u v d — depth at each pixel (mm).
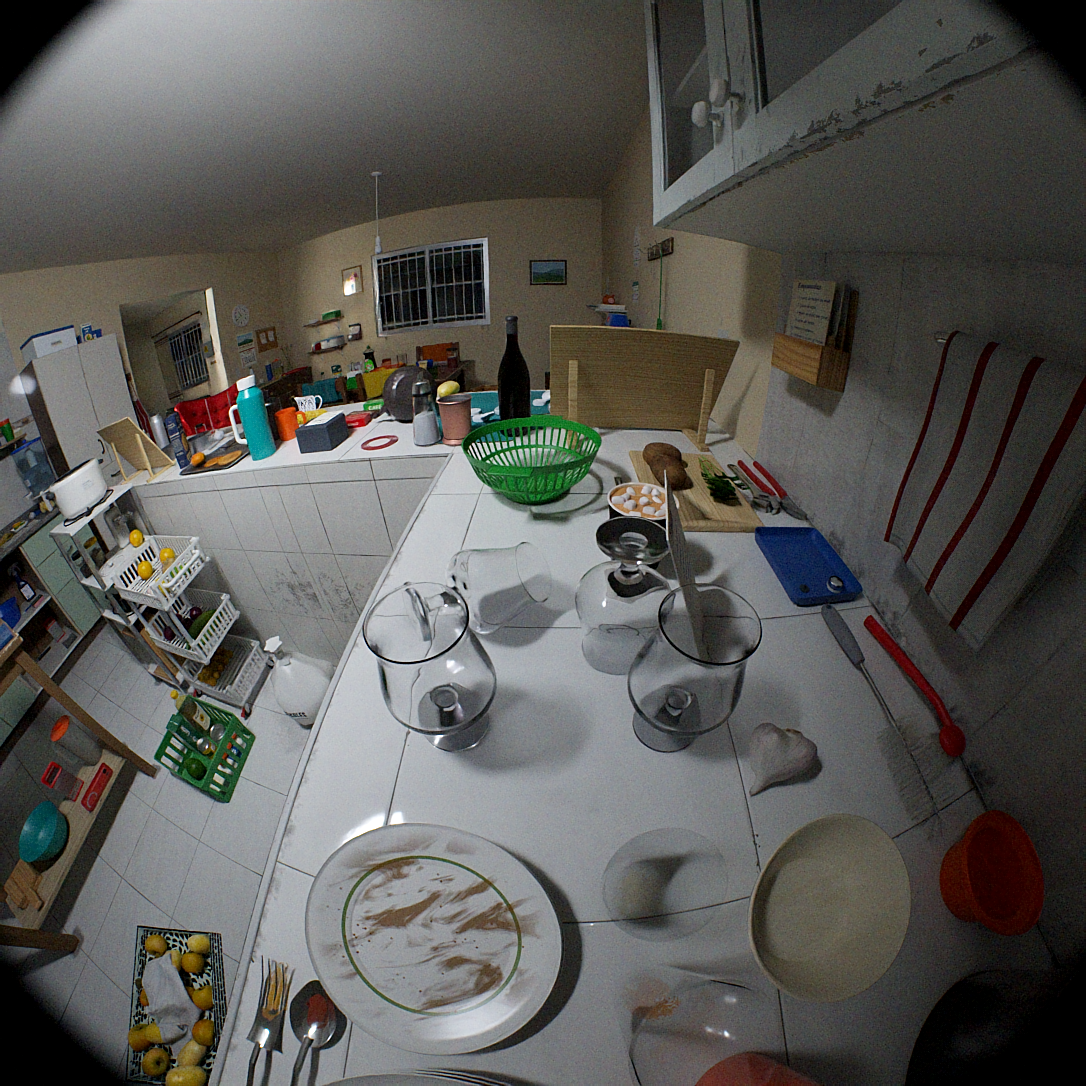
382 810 246
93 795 455
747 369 828
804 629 404
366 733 310
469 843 213
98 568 813
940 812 142
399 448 907
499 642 416
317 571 1091
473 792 270
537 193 2826
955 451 218
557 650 407
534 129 1415
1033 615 148
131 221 817
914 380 314
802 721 301
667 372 802
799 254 499
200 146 622
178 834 599
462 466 800
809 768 230
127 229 860
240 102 498
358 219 2839
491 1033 85
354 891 168
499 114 1201
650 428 997
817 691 327
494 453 734
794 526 600
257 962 97
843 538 511
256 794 850
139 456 943
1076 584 102
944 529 239
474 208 3055
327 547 1033
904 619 353
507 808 259
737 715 321
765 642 396
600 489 706
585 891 196
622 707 344
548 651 406
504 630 431
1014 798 109
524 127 1383
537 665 390
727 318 892
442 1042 76
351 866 183
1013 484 147
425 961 131
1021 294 117
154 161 521
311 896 150
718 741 300
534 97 1036
